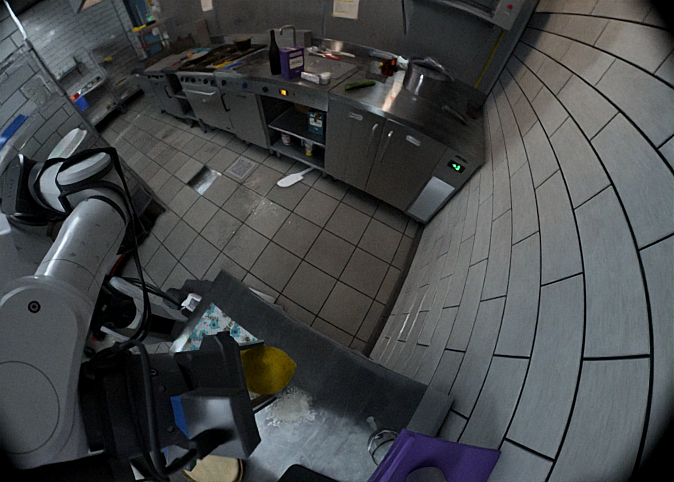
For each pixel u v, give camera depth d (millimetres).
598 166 179
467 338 419
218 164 1873
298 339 455
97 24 1204
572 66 234
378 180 1371
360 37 1159
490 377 270
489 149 792
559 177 296
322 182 1794
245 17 1290
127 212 185
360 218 1645
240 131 1723
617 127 126
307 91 1020
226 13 1282
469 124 934
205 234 1524
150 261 1380
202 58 1286
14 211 100
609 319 102
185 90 1436
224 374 162
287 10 1139
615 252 123
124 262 1347
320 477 278
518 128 550
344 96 945
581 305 159
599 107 165
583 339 131
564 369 136
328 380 411
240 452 66
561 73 288
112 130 2358
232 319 465
